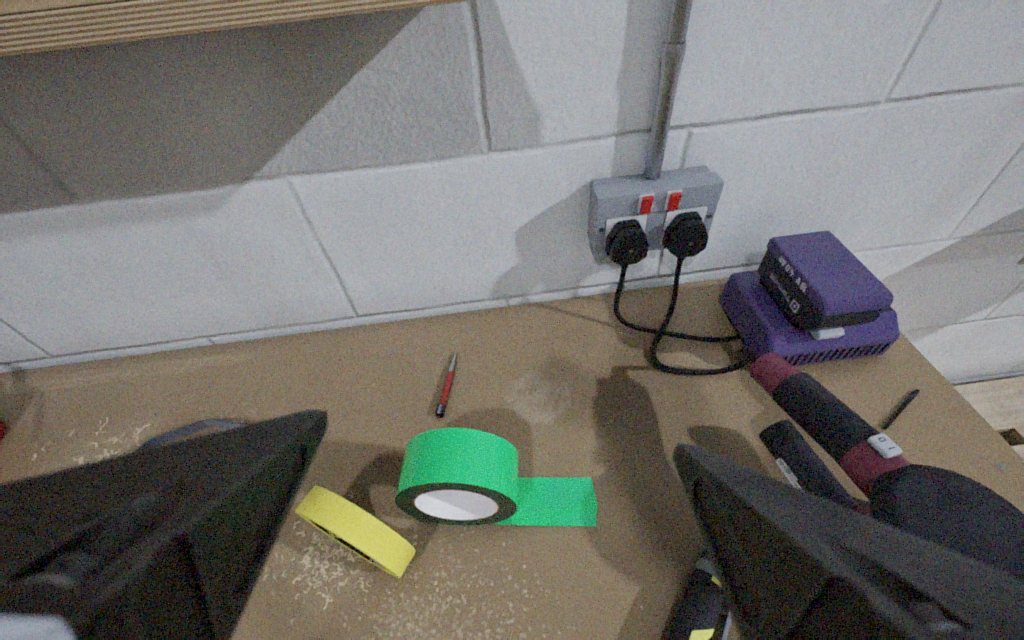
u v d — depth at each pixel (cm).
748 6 39.8
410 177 48.5
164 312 59.0
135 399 58.2
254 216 49.9
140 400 58.0
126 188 46.0
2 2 23.2
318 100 41.7
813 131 49.7
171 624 5.4
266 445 8.0
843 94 46.9
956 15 42.3
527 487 46.0
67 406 58.3
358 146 45.4
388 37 38.6
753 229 59.5
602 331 60.0
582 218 55.1
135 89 39.4
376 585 40.9
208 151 44.1
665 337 58.4
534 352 58.4
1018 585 6.4
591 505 44.2
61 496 5.7
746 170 52.6
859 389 50.9
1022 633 5.4
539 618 38.1
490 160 48.1
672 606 38.0
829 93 46.7
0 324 57.4
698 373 53.5
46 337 60.0
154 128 42.0
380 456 49.8
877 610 5.5
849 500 38.1
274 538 8.1
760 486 9.0
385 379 57.3
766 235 60.6
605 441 48.9
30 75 37.8
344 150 45.5
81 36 24.6
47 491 5.8
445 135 45.5
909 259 67.4
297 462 9.0
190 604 5.8
